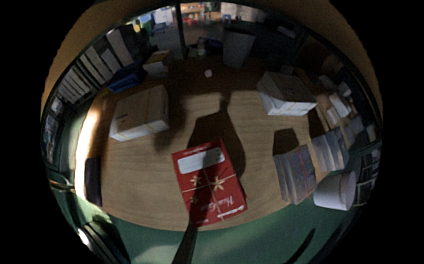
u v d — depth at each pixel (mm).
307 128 488
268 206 316
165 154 416
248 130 475
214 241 351
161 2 260
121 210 266
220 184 241
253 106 540
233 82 625
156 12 2255
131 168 374
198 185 239
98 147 398
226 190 234
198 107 527
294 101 368
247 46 513
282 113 494
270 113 497
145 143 434
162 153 417
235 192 231
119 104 416
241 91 589
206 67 701
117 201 284
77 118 704
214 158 272
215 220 196
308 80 775
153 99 422
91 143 403
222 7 2854
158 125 406
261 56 1228
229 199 223
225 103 543
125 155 399
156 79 644
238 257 275
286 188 305
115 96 590
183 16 3027
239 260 258
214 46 1195
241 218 300
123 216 253
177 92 577
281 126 489
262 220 405
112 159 380
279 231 344
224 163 267
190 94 569
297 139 455
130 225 334
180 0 285
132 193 321
